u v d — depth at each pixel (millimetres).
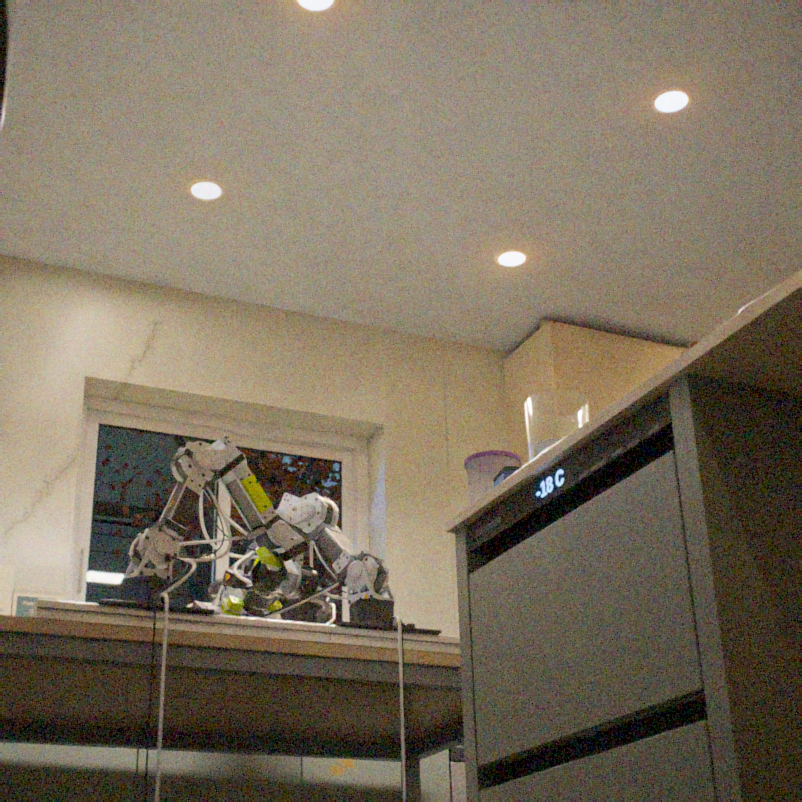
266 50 3555
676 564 1702
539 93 3753
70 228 4334
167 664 2540
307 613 3304
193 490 2797
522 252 4541
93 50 3537
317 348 4866
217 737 3390
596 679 1830
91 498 4440
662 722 1743
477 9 3430
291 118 3829
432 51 3576
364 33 3503
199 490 2806
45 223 4303
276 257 4535
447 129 3897
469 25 3485
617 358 4987
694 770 1604
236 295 4769
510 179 4142
